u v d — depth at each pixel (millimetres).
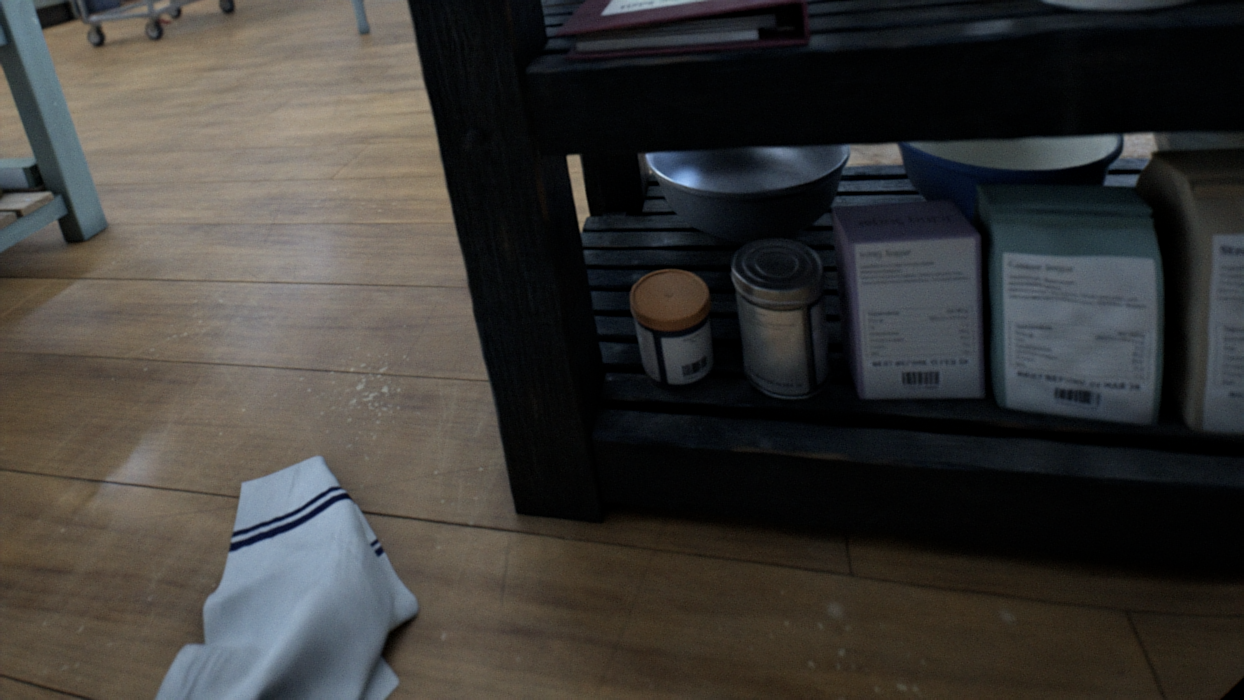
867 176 982
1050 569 548
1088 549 531
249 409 858
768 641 530
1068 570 545
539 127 554
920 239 568
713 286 798
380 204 1348
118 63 3104
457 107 563
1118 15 451
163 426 854
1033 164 878
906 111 479
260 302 1083
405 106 1898
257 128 1913
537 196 565
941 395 600
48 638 622
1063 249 535
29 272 1302
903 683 493
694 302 654
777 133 507
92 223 1411
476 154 570
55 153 1351
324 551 618
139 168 1751
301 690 541
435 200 1328
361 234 1244
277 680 527
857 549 584
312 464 749
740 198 773
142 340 1035
